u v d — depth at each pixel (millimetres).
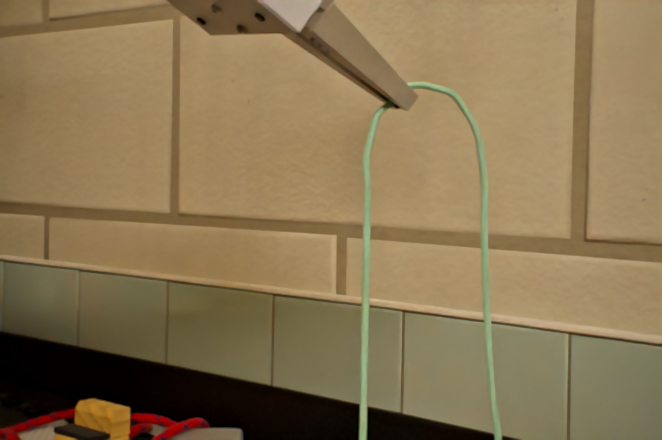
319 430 896
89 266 1124
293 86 929
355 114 881
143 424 956
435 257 828
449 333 810
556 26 753
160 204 1057
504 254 786
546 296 762
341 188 893
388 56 856
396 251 855
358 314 872
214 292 992
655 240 706
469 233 807
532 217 769
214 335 993
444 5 818
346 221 890
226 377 977
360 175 878
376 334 859
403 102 610
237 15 550
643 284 713
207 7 571
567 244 751
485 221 635
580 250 745
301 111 923
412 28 839
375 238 870
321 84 906
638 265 715
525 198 772
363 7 873
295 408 915
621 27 719
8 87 1236
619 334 715
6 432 889
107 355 1096
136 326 1073
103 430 537
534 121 766
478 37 797
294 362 923
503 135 784
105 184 1117
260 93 957
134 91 1081
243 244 975
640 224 712
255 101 961
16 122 1227
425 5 830
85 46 1135
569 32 747
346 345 882
